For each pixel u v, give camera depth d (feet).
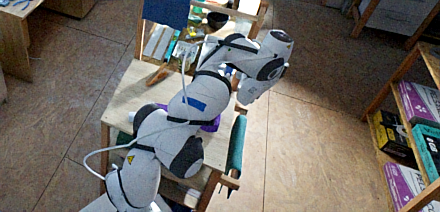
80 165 7.131
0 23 8.240
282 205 6.414
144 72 5.644
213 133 4.660
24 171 7.036
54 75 9.312
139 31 5.541
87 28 11.047
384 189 6.366
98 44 10.376
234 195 6.579
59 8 11.500
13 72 9.222
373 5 9.697
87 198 6.567
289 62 9.618
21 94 8.762
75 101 8.552
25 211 6.381
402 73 6.944
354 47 10.107
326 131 7.737
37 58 9.861
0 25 8.287
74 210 6.386
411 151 6.681
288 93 8.679
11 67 9.128
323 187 6.684
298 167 7.034
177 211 5.474
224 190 6.662
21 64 8.807
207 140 4.571
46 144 7.552
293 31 10.780
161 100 5.149
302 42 10.330
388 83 7.221
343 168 7.002
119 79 9.159
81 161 7.206
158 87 5.366
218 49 3.412
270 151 7.343
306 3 12.091
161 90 5.314
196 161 2.687
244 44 3.397
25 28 9.859
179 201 5.118
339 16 11.413
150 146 2.898
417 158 5.716
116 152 5.194
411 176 6.311
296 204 6.425
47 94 8.753
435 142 5.699
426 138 5.765
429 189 5.250
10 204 6.490
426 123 6.149
